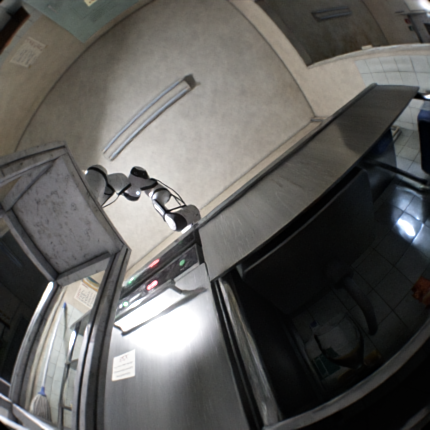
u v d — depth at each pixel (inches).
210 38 59.39
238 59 66.09
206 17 53.37
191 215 37.06
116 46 52.53
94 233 18.97
